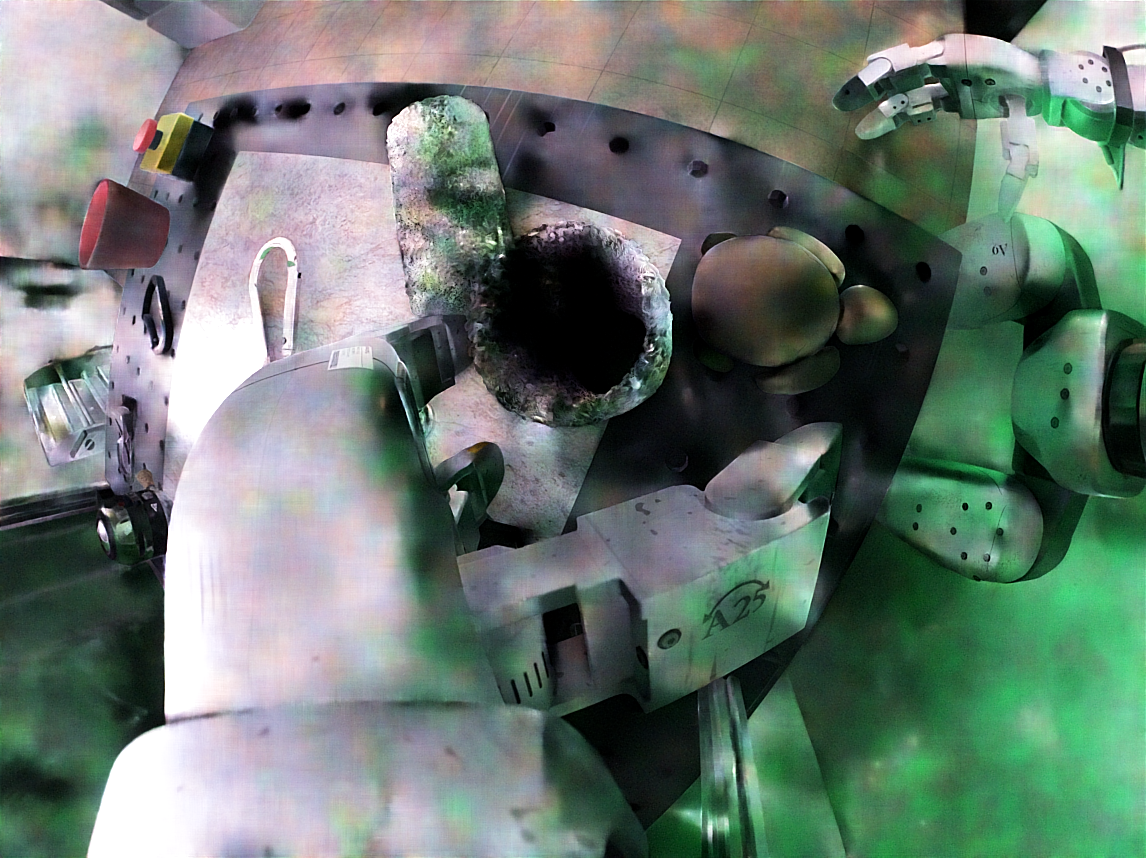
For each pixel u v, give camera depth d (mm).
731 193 215
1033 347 210
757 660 219
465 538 132
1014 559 215
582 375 239
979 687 348
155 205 303
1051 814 133
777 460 74
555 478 247
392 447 51
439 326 142
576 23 915
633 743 252
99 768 138
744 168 212
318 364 63
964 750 308
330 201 269
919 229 192
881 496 210
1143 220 207
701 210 220
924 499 316
